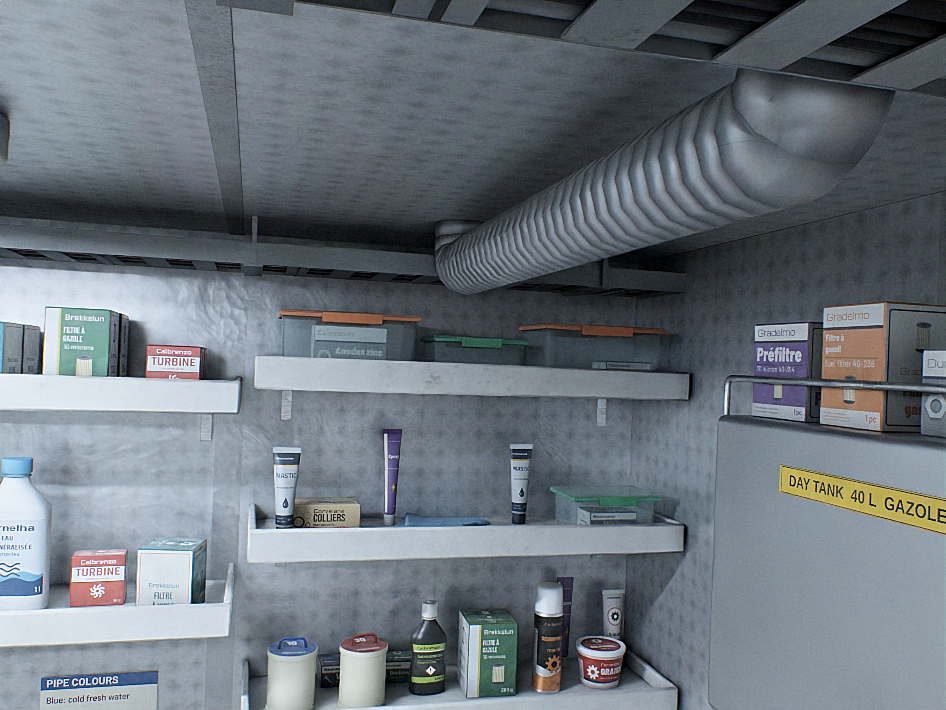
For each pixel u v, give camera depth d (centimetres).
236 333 150.8
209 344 149.7
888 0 31.5
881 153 80.3
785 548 87.7
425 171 95.3
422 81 64.7
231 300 150.5
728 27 35.3
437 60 60.1
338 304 155.6
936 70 38.4
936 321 80.2
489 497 163.4
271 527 144.5
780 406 93.8
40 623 119.1
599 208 68.7
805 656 83.9
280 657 135.1
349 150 87.1
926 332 79.9
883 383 75.9
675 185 56.6
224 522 150.4
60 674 143.5
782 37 35.3
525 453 157.2
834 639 79.9
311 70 63.2
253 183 105.7
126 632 122.1
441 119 74.6
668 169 57.0
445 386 135.4
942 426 74.1
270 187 107.8
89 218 139.4
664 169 57.5
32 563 126.2
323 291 154.9
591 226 71.6
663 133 58.4
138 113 76.4
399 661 151.4
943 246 95.1
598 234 71.7
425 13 34.3
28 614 118.7
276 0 32.6
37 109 76.4
